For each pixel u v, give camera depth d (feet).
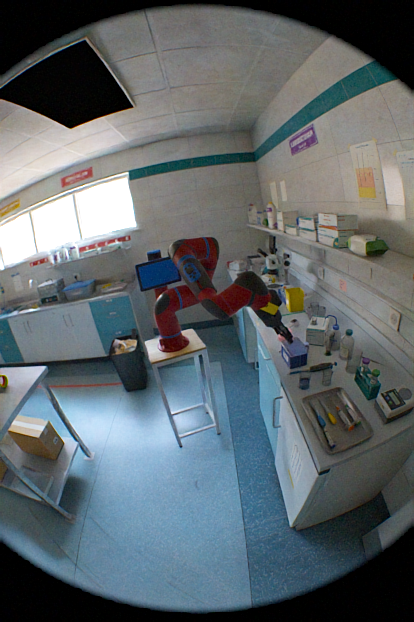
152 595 1.653
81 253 10.646
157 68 3.178
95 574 1.989
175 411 6.552
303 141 4.701
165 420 6.822
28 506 3.475
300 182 5.739
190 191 9.807
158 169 9.409
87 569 2.080
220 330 11.656
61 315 9.502
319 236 3.833
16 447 4.800
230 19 1.400
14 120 3.027
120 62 2.577
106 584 1.751
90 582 1.670
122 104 4.592
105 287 10.322
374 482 2.415
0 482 3.388
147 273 4.618
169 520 3.753
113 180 9.757
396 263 2.301
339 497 2.406
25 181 8.251
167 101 5.118
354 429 2.213
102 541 3.041
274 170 7.423
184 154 9.186
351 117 2.578
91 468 5.180
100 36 1.422
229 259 10.913
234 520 3.600
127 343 8.289
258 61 3.022
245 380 8.013
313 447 2.192
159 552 2.914
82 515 3.685
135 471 5.130
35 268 10.799
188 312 11.795
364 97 1.910
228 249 10.750
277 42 2.055
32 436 4.299
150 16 1.168
